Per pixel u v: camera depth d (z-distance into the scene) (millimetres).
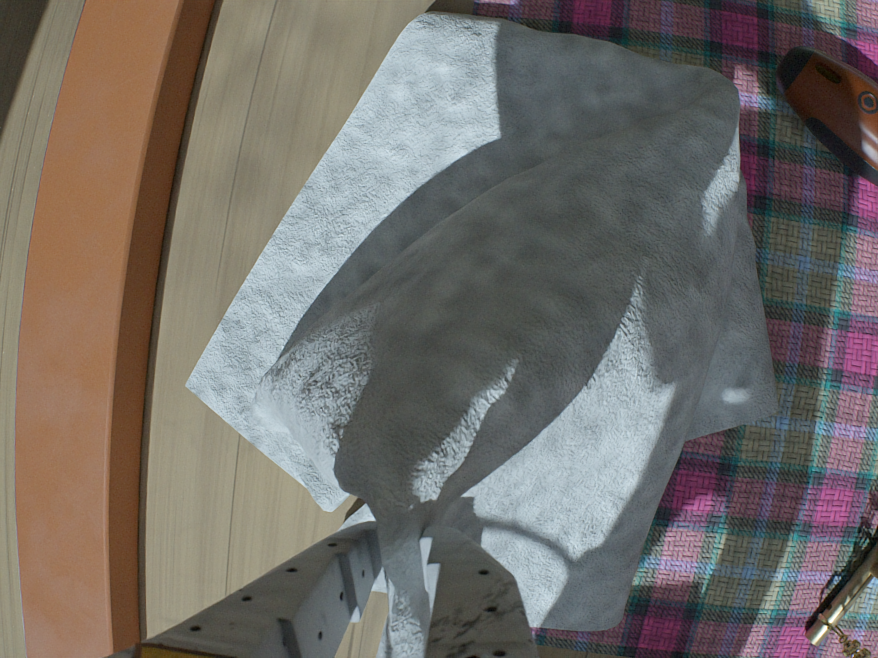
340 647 209
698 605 182
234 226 213
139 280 208
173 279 219
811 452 174
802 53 152
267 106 210
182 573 222
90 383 203
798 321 175
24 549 214
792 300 175
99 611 206
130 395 212
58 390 206
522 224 142
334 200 200
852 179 169
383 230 197
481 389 112
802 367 175
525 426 119
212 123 214
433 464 105
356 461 106
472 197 184
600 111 173
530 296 125
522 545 150
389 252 197
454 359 116
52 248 206
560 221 140
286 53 208
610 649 188
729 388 168
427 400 110
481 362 115
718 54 177
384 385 116
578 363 122
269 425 194
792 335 175
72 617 210
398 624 102
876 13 164
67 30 230
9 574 245
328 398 128
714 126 146
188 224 217
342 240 200
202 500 219
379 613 206
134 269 204
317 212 202
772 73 173
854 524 171
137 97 197
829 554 173
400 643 104
